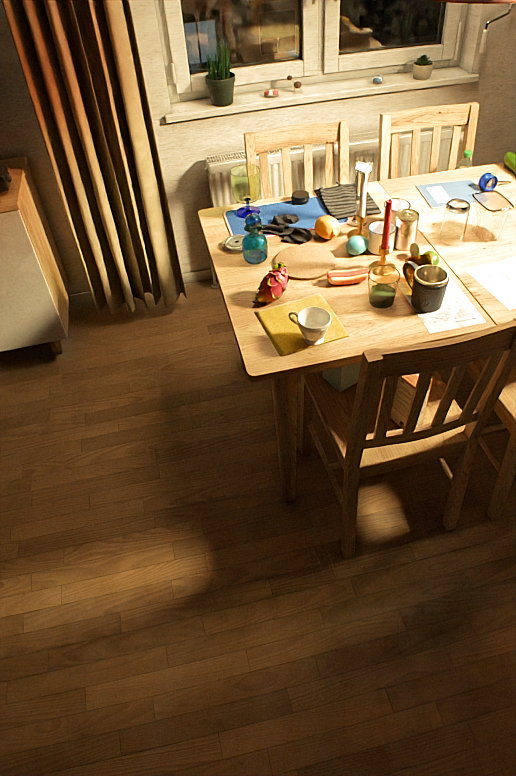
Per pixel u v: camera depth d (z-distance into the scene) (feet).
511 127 9.212
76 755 5.017
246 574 6.167
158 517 6.727
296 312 5.359
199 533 6.549
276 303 5.480
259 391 8.048
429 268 5.223
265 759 4.926
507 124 9.158
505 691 5.177
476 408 5.112
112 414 7.910
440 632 5.604
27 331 8.181
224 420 7.714
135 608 5.968
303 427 6.797
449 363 4.240
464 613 5.718
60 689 5.429
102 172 7.845
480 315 5.187
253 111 8.152
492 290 5.432
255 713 5.196
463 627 5.621
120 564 6.331
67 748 5.061
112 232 8.085
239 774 4.854
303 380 6.229
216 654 5.594
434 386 5.885
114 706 5.300
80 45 6.531
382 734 5.006
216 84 7.690
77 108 6.812
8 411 8.068
